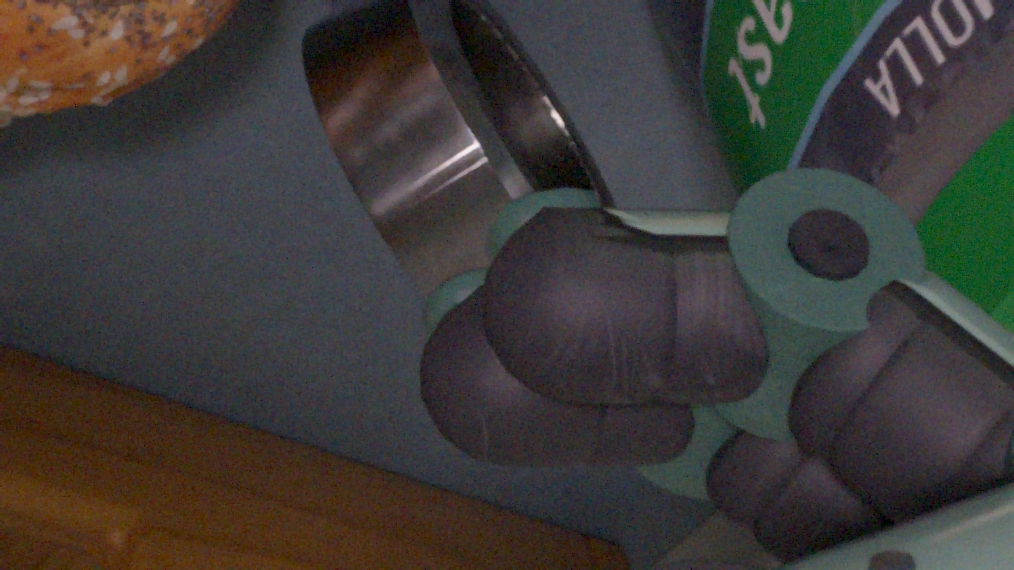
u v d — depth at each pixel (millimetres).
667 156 319
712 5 247
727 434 140
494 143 247
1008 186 199
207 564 310
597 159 316
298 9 279
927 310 125
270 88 288
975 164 203
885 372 123
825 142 223
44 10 233
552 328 124
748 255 126
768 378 128
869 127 216
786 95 231
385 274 322
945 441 121
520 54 285
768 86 235
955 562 95
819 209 128
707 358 125
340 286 322
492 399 136
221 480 325
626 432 138
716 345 125
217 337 323
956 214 204
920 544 96
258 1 277
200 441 327
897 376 123
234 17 277
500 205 247
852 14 221
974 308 127
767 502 139
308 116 294
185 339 321
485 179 246
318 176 303
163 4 240
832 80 222
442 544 354
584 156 287
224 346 325
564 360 125
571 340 124
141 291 311
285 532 327
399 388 343
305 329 327
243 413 338
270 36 282
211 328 321
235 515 322
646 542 396
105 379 322
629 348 124
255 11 278
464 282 140
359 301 325
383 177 249
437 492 363
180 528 311
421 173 248
